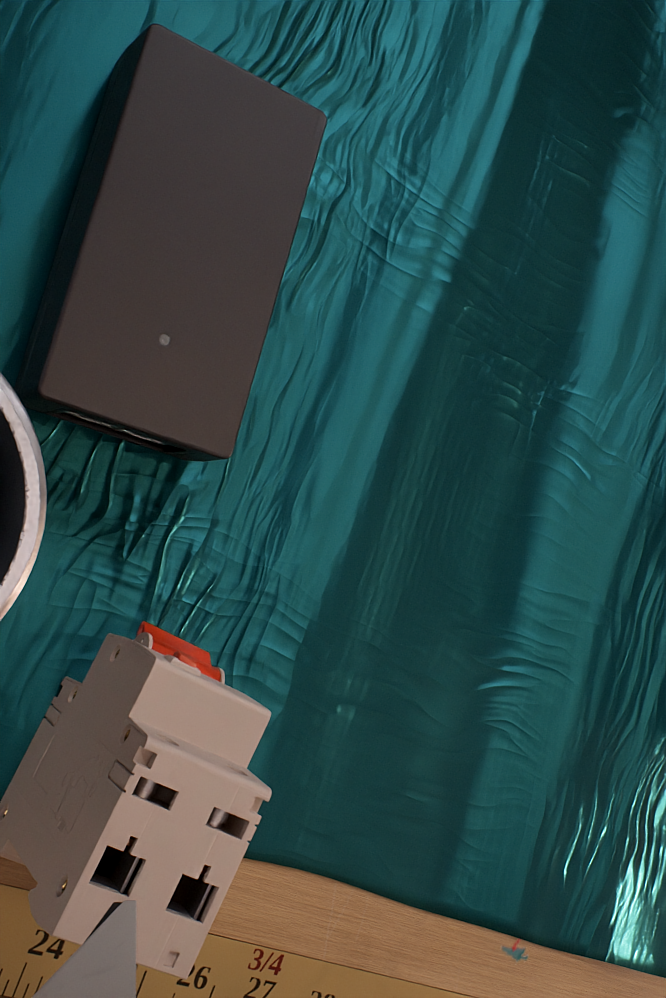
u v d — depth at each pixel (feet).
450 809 1.286
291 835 1.180
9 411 0.652
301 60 1.167
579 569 1.378
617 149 1.396
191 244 0.990
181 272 0.987
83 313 0.945
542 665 1.351
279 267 1.034
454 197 1.270
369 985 1.238
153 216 0.972
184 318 0.989
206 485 1.122
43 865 0.860
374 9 1.211
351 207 1.201
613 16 1.388
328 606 1.197
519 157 1.317
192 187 0.989
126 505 1.080
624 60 1.399
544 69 1.333
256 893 1.164
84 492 1.058
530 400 1.333
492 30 1.292
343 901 1.218
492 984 1.326
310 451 1.182
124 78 0.989
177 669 0.888
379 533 1.228
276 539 1.164
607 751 1.409
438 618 1.271
